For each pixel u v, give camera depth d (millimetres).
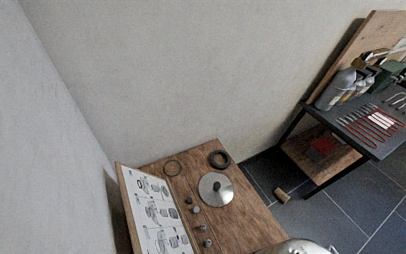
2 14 247
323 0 702
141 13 424
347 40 1036
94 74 468
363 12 910
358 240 1405
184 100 707
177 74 601
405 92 1617
